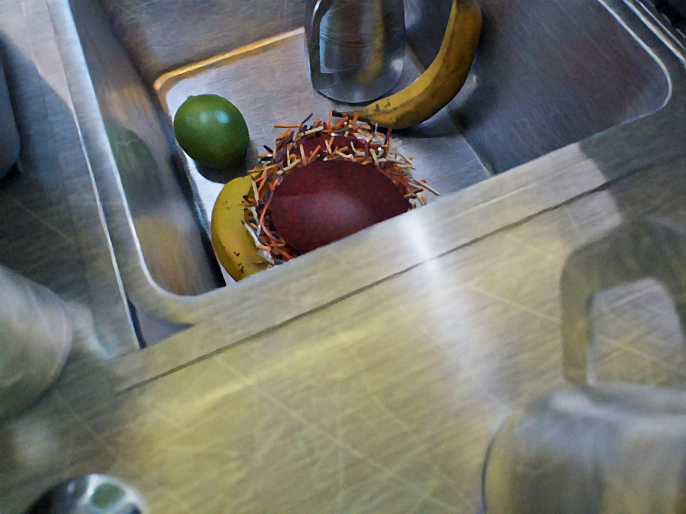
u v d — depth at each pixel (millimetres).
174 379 176
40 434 170
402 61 449
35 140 221
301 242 307
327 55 412
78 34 249
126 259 195
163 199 299
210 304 186
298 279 190
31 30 247
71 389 176
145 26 425
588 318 140
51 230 202
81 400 174
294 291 187
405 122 424
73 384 176
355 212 326
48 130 223
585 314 140
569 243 195
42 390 171
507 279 189
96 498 153
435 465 163
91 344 182
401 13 400
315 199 331
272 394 174
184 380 176
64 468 165
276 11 470
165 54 459
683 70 228
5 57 242
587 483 103
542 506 117
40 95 232
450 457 164
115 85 296
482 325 182
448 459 164
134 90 367
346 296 187
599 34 257
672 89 223
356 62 410
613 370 174
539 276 189
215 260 397
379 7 370
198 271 318
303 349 180
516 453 136
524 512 124
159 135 404
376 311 185
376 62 415
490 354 178
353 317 184
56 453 167
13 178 213
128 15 407
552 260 192
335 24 383
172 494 161
